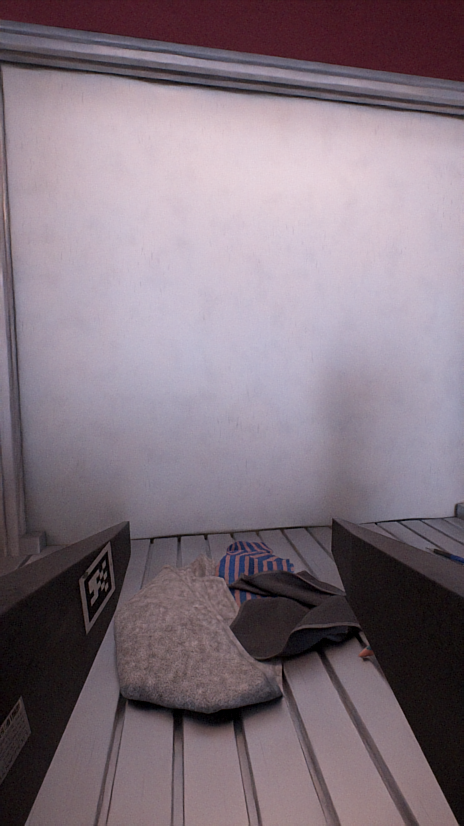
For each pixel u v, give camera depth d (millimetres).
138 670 392
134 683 382
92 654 72
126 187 731
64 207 718
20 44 644
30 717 54
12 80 686
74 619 65
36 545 717
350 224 808
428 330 859
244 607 513
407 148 815
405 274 840
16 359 718
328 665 437
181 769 324
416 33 1575
